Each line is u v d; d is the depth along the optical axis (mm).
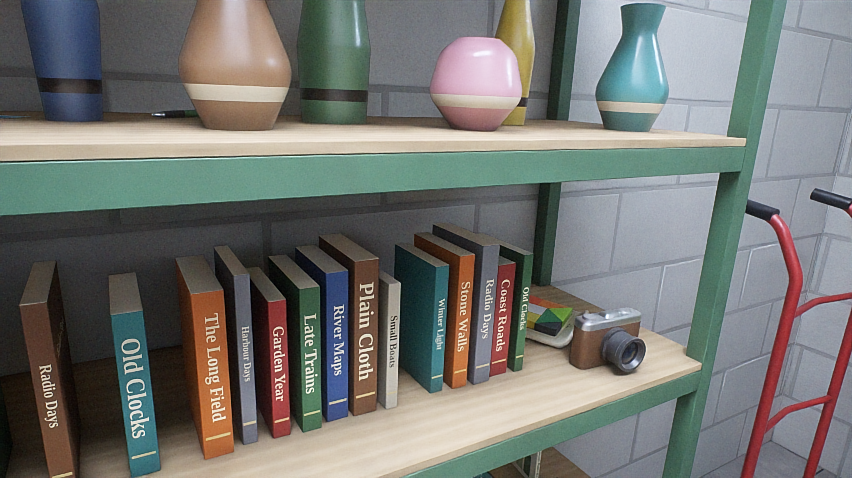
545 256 1249
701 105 1462
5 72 709
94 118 601
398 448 670
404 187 538
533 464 1180
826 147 1869
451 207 1127
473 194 1147
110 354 861
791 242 1112
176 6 788
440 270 746
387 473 626
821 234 2025
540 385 831
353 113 728
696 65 1407
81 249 804
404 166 532
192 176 436
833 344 2020
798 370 2138
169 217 855
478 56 667
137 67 782
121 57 769
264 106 555
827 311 2027
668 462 1003
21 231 761
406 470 639
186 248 880
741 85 820
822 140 1842
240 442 667
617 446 1673
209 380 610
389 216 1058
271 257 748
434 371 787
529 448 742
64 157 391
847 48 1776
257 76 531
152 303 874
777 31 790
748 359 1973
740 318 1863
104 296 836
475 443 687
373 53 957
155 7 775
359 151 506
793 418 2170
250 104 543
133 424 584
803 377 2123
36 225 768
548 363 901
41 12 546
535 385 831
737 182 840
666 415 1775
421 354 804
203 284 604
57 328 564
